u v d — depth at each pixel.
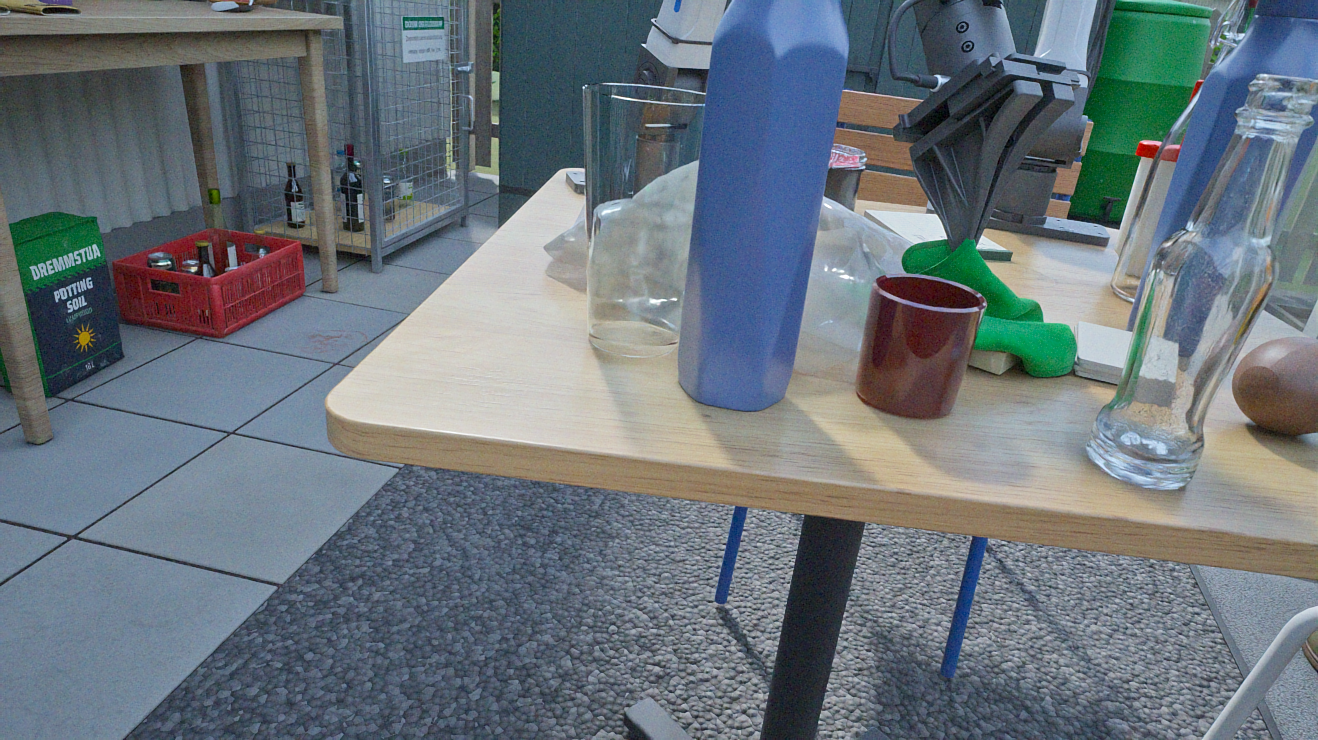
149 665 1.209
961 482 0.421
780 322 0.448
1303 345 0.491
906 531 1.714
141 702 1.150
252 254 2.550
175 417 1.843
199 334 2.238
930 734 1.232
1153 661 1.428
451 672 1.250
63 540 1.440
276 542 1.486
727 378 0.462
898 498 0.410
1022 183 0.940
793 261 0.434
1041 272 0.807
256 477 1.663
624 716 1.171
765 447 0.434
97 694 1.155
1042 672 1.376
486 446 0.416
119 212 2.412
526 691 1.231
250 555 1.448
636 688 1.257
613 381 0.489
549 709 1.205
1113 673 1.391
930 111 0.573
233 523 1.523
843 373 0.533
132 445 1.726
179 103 2.564
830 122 0.408
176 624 1.286
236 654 1.243
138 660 1.215
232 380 2.026
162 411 1.861
